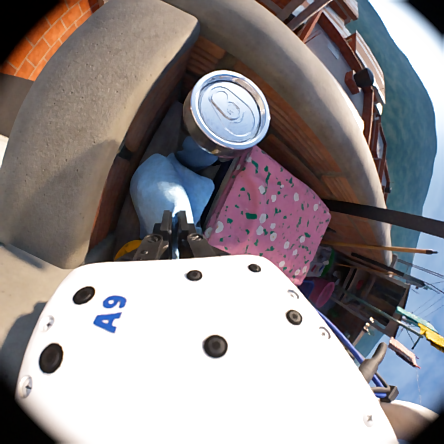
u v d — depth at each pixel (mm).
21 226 58
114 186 156
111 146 95
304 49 131
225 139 91
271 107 205
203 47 121
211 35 100
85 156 79
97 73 61
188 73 183
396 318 1122
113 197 162
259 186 202
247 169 190
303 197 257
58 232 79
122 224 209
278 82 146
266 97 187
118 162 135
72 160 74
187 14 67
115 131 90
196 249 79
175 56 94
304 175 389
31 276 53
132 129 129
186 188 179
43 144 57
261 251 237
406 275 582
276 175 213
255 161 193
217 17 79
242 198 204
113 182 146
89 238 114
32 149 52
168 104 201
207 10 71
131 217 213
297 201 249
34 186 60
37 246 69
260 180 205
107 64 61
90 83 61
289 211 246
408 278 549
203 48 123
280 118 221
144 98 104
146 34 63
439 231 152
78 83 56
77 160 76
